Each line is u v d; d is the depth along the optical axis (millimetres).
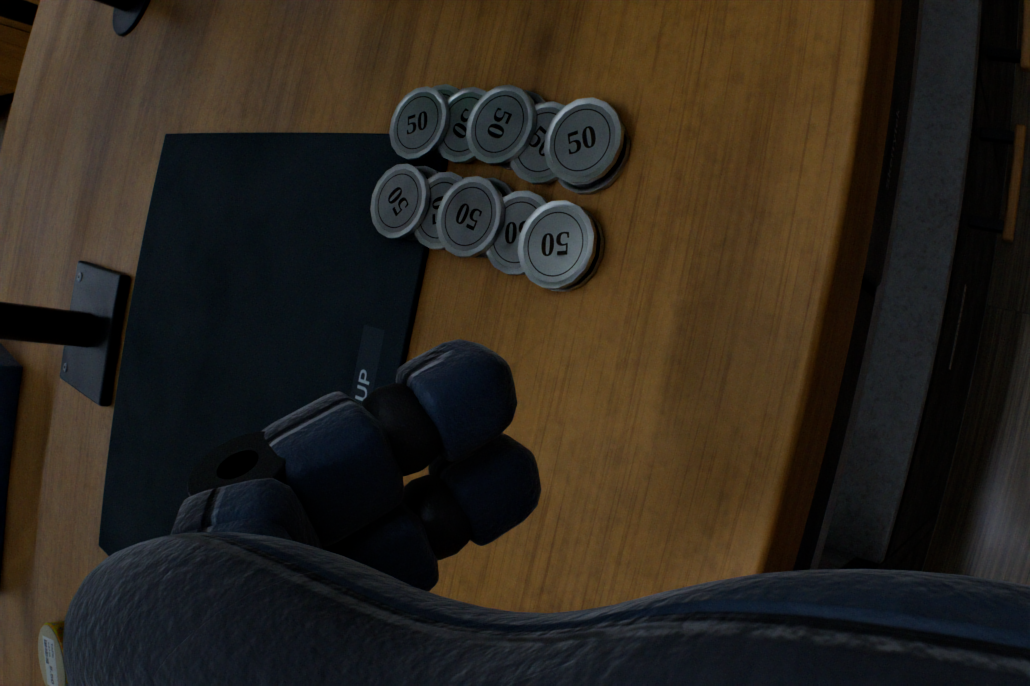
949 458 808
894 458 538
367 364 294
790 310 202
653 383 225
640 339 229
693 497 214
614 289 236
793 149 204
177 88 423
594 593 230
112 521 420
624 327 233
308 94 341
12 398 543
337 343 306
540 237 244
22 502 530
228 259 362
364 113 315
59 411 489
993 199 735
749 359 208
